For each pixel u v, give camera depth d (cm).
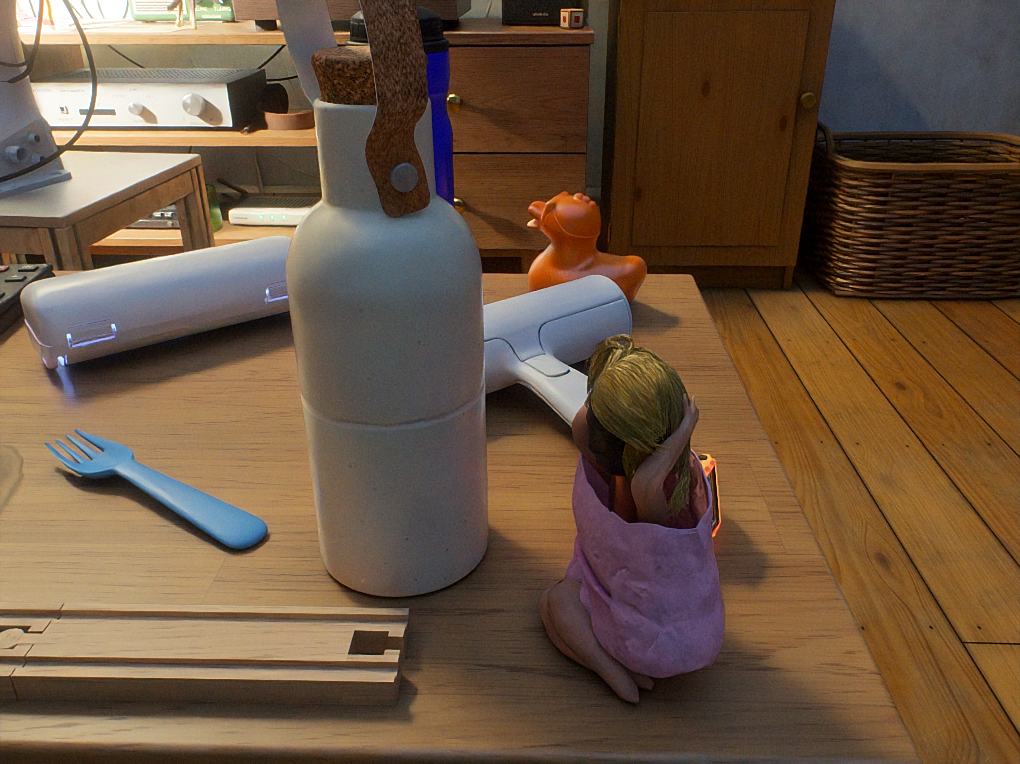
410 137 30.7
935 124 209.1
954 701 87.5
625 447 29.8
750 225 186.5
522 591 38.1
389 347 32.3
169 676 32.2
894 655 93.2
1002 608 99.8
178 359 60.6
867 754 30.3
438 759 30.5
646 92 175.1
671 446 29.5
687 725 31.4
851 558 108.1
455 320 33.2
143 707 32.4
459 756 30.4
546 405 53.9
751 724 31.5
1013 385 151.2
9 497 45.0
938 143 206.1
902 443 133.5
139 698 32.6
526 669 33.9
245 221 186.8
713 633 31.1
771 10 168.1
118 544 41.4
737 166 181.0
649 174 182.4
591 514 32.2
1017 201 176.9
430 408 33.9
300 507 44.1
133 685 32.3
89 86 173.2
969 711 86.3
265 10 160.5
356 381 32.9
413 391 33.3
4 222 111.3
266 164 218.9
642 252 190.4
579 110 164.2
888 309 184.0
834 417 141.1
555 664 34.2
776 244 188.2
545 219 65.4
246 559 40.3
